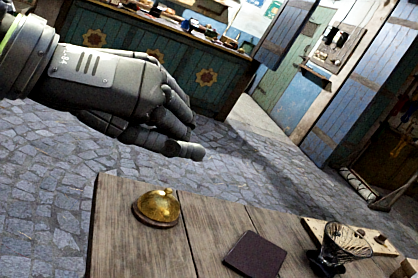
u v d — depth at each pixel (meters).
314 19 4.891
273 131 4.448
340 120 3.752
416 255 2.746
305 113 4.350
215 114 3.857
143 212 0.592
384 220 3.205
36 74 0.191
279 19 3.271
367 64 3.628
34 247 1.287
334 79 4.054
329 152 3.746
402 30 3.296
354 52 3.879
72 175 1.848
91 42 3.102
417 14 3.159
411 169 4.130
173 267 0.524
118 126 0.220
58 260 1.284
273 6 5.400
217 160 2.868
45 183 1.681
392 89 3.798
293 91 4.762
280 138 4.291
